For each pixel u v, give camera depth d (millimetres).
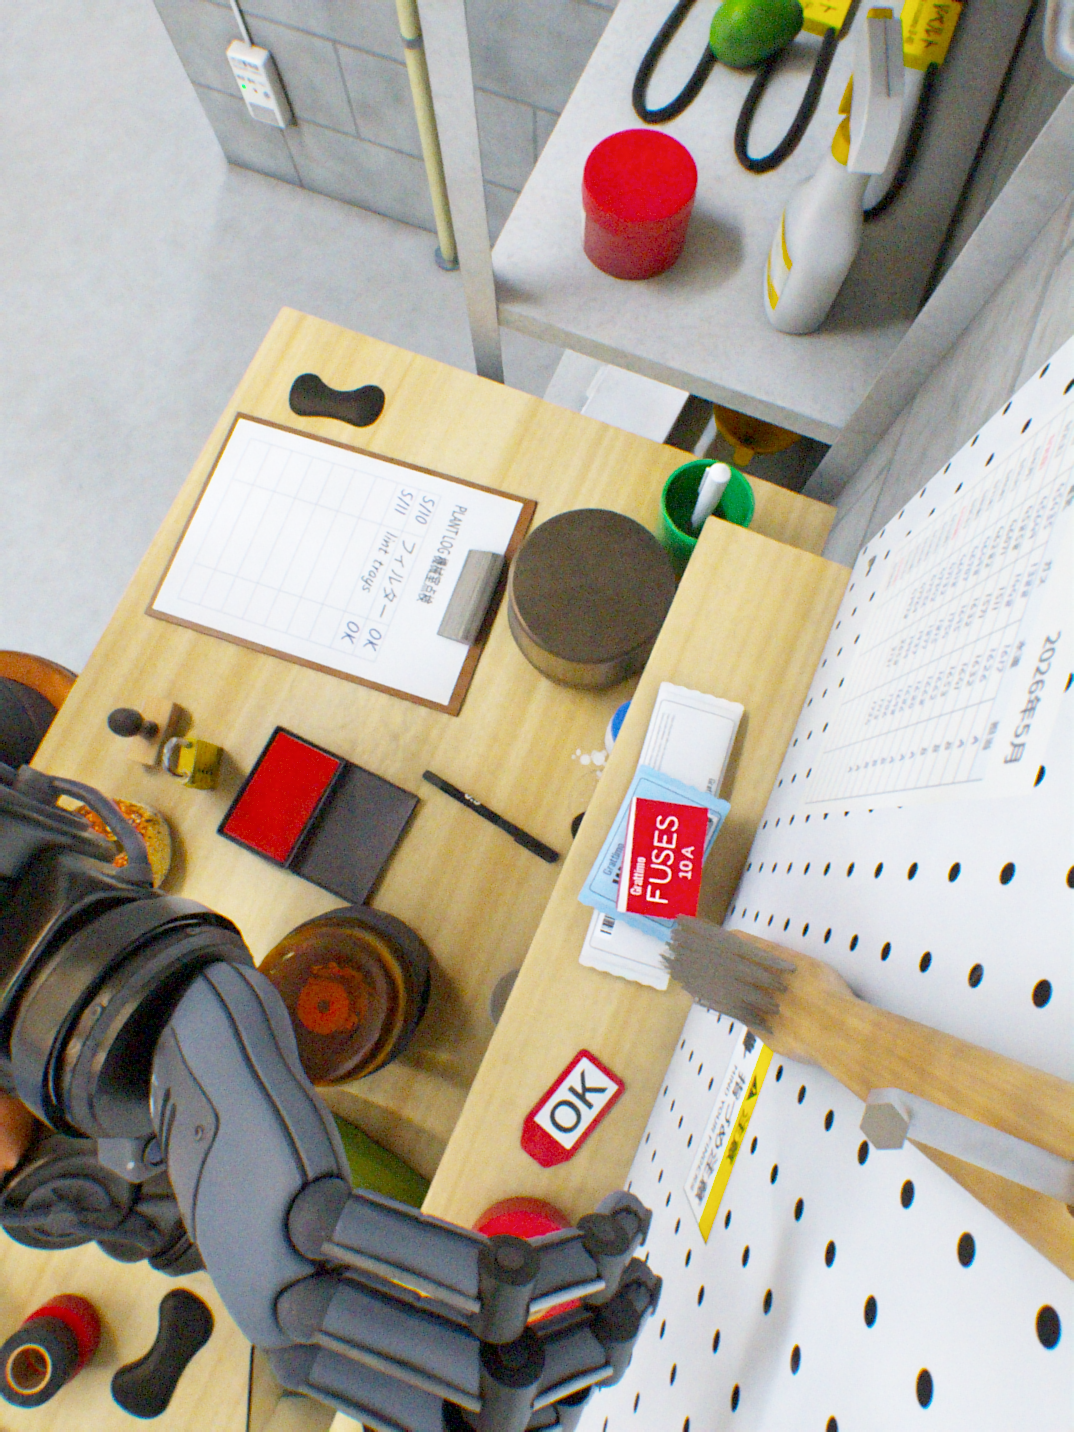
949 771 237
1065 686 193
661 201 663
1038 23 742
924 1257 159
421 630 733
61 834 244
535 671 728
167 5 1490
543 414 778
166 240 1811
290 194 1831
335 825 700
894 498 544
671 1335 270
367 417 776
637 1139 425
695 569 487
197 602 741
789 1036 213
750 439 1077
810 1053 196
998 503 286
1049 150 412
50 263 1803
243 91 1572
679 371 712
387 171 1678
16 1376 592
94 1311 628
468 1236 155
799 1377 184
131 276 1793
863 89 525
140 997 197
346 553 749
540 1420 162
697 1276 269
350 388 786
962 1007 181
